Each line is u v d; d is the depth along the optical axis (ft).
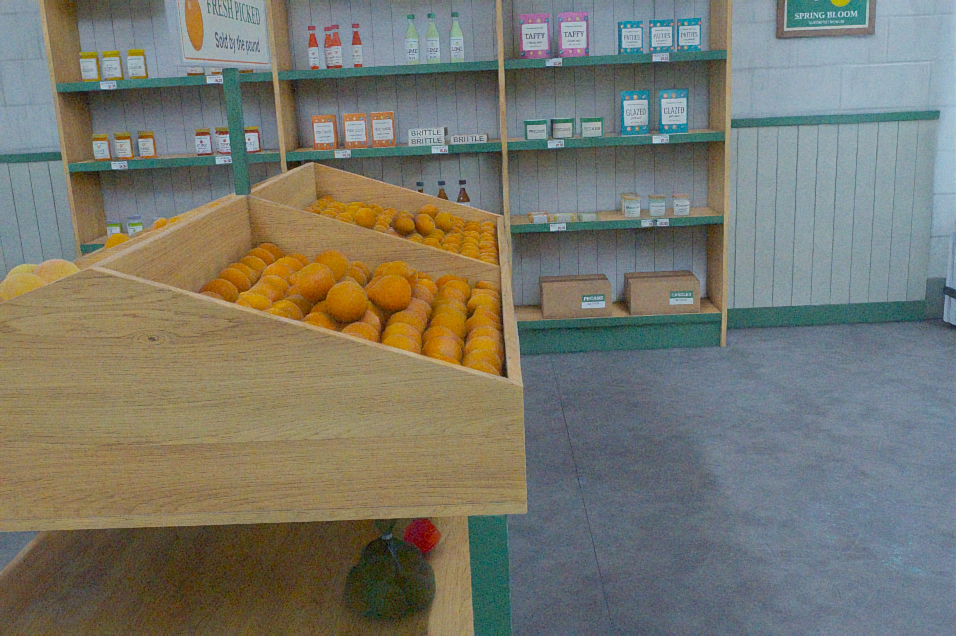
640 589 7.430
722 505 8.789
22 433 4.435
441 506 4.508
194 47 5.796
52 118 14.045
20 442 4.447
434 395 4.363
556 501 9.047
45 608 6.188
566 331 13.793
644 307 13.718
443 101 13.899
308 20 13.622
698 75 13.762
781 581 7.438
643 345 13.835
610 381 12.489
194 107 13.958
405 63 13.764
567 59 12.735
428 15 12.811
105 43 13.732
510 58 13.730
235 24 6.774
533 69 13.767
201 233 5.782
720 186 13.388
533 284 14.597
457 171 14.161
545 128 13.173
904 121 13.887
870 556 7.741
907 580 7.351
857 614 6.934
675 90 13.215
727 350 13.600
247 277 6.059
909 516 8.384
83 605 6.206
